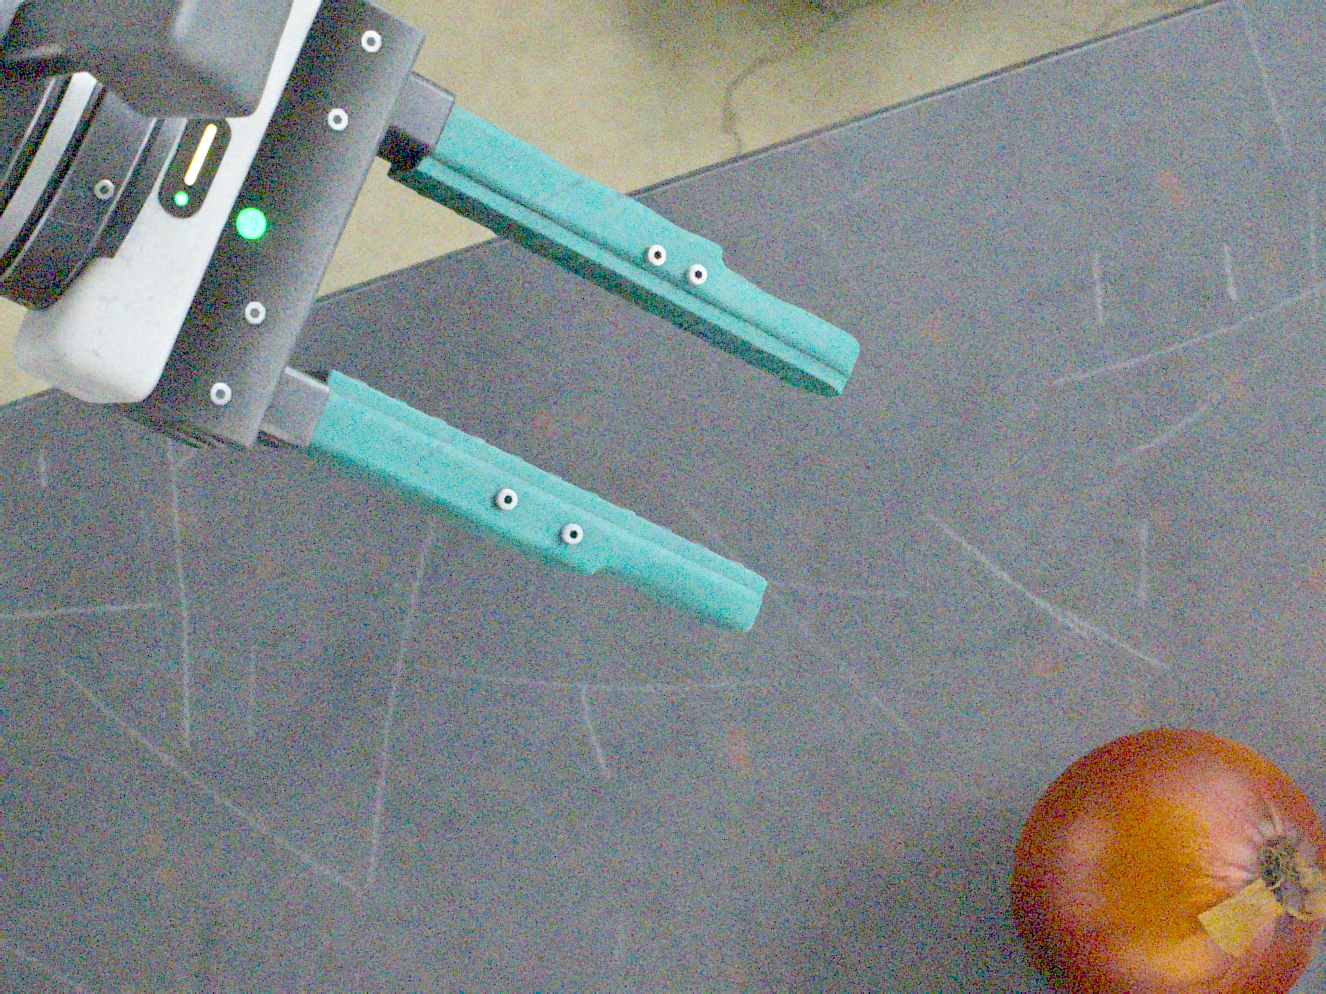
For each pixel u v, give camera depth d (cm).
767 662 68.9
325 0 46.5
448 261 71.6
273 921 67.3
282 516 69.9
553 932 67.2
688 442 70.3
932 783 68.1
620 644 69.0
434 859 67.7
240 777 68.2
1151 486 70.0
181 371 45.6
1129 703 68.6
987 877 67.5
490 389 70.7
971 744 68.3
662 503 69.9
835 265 71.5
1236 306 71.2
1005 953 67.0
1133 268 71.5
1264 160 72.2
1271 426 70.4
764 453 70.3
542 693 68.7
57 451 70.4
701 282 50.6
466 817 68.0
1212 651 68.9
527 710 68.6
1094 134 72.4
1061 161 72.2
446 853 67.7
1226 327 71.0
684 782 68.1
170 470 70.2
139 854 67.8
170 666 69.0
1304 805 62.3
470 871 67.6
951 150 72.3
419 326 71.2
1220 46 73.0
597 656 69.0
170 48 37.7
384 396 48.3
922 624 69.1
